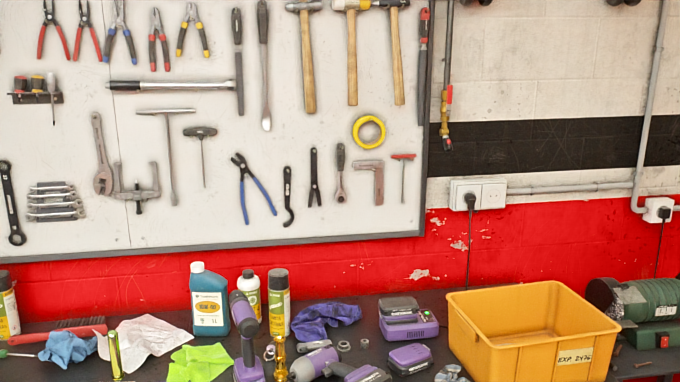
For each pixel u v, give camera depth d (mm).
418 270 2041
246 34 1684
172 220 1811
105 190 1730
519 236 2071
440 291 2056
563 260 2134
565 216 2079
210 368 1611
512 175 1994
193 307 1745
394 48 1731
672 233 2182
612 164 2049
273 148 1798
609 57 1925
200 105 1721
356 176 1873
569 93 1939
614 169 2056
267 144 1791
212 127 1747
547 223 2075
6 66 1600
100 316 1820
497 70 1871
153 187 1770
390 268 2020
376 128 1836
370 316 1888
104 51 1617
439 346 1719
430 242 2016
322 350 1580
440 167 1938
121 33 1625
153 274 1877
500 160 1969
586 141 2004
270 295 1730
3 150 1664
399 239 1992
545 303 1764
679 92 2009
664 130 2044
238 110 1727
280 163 1816
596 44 1903
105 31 1617
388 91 1807
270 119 1753
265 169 1814
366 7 1685
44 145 1679
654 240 2178
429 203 1971
